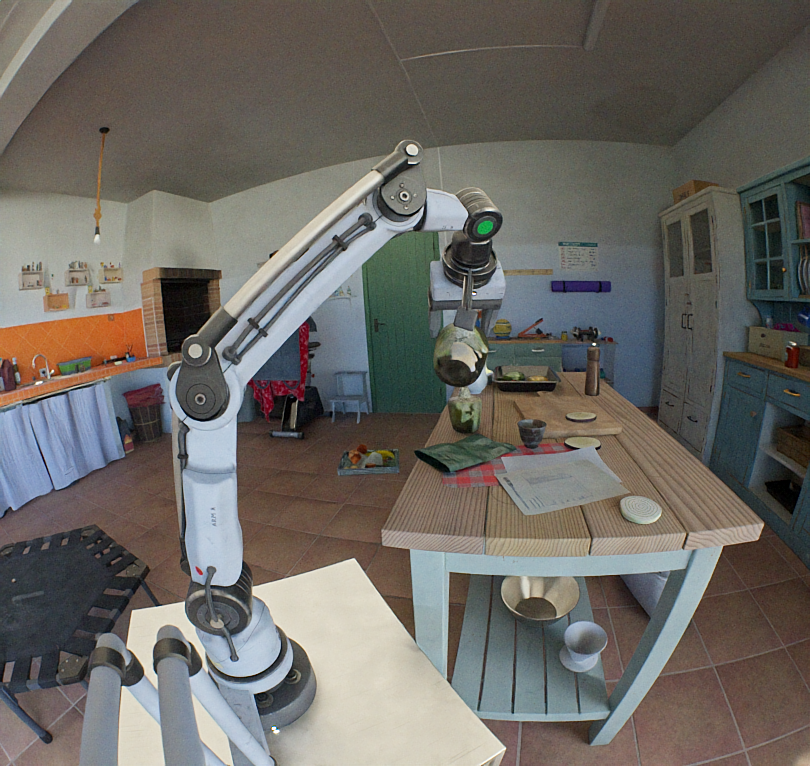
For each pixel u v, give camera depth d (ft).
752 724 1.328
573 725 2.209
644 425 2.635
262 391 10.965
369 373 13.287
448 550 1.587
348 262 1.018
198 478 1.002
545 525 1.549
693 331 7.125
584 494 1.762
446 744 0.989
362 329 13.028
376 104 7.791
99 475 8.185
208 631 1.011
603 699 1.926
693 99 5.467
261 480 8.259
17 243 6.829
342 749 0.977
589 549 1.417
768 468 4.717
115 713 0.296
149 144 7.366
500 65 5.946
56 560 3.396
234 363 0.948
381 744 1.005
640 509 1.467
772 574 3.033
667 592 1.604
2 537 4.473
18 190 6.366
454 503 1.850
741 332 5.740
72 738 1.521
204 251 13.358
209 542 0.999
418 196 0.976
